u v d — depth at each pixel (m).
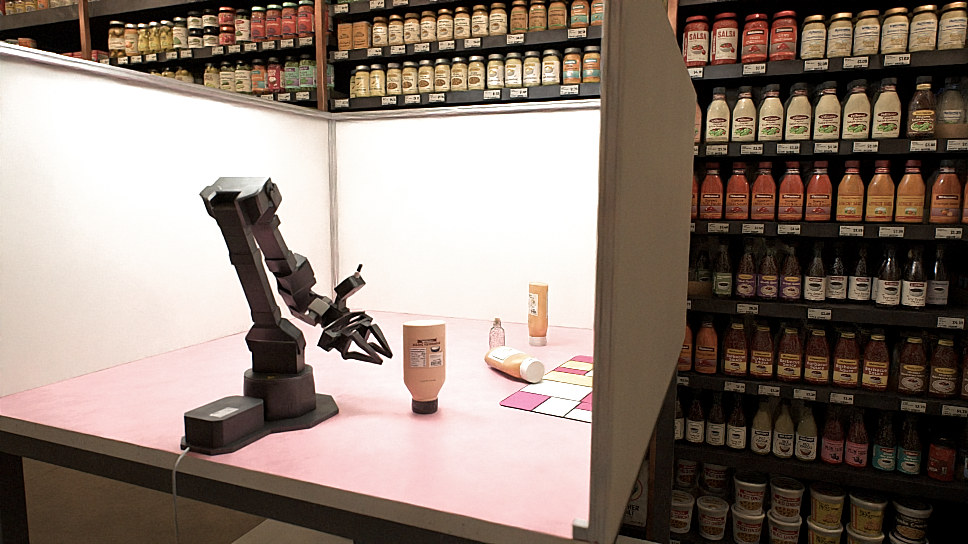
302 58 2.507
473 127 1.991
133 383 1.335
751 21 1.913
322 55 2.336
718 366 2.125
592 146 1.854
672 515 2.120
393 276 2.165
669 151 1.123
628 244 0.737
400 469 0.923
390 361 1.528
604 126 0.670
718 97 1.918
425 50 2.232
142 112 1.498
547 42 2.072
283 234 1.990
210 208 0.984
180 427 1.084
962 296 1.909
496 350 1.458
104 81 1.405
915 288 1.776
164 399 1.232
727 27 1.884
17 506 1.222
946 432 1.964
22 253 1.261
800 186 1.862
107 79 1.411
